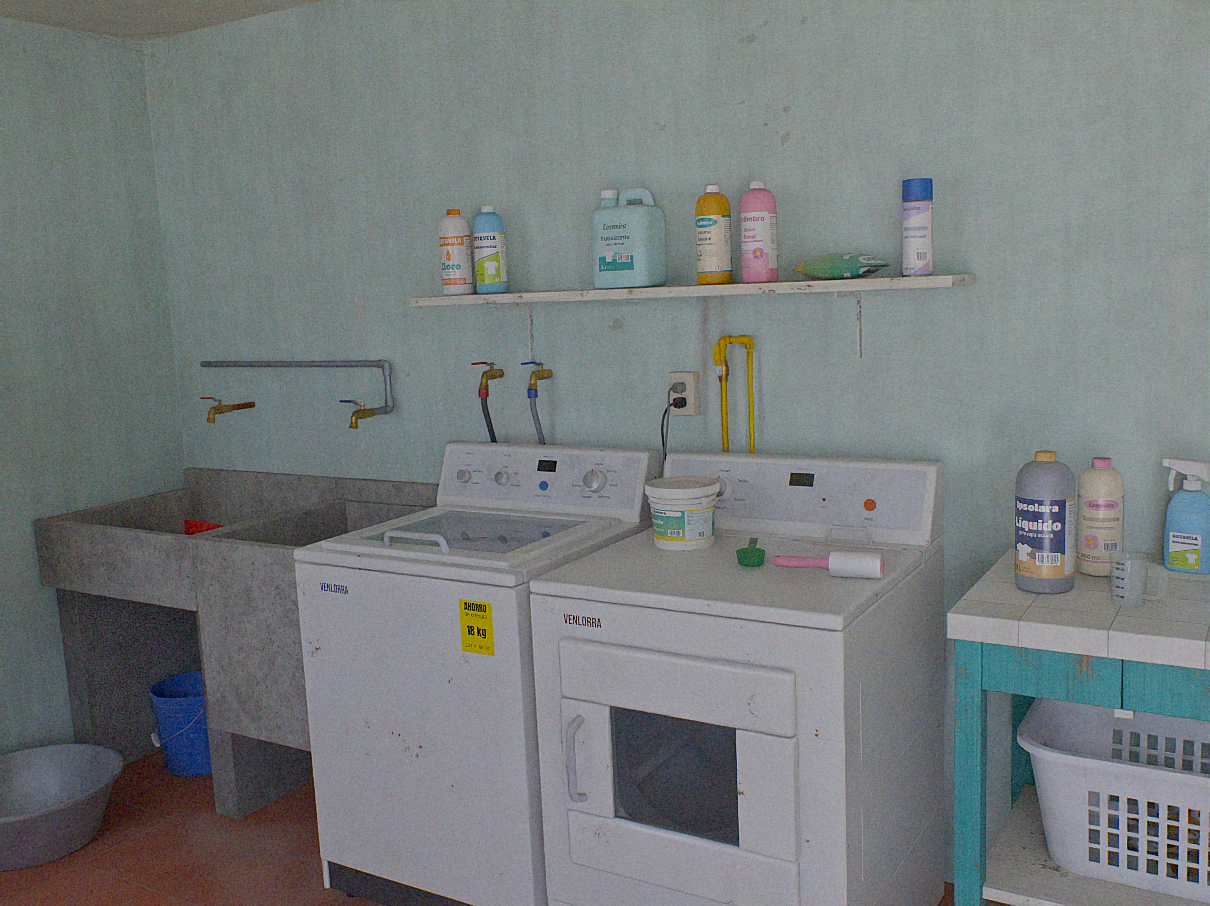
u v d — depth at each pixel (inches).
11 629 140.99
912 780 96.65
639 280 112.17
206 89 148.70
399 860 107.78
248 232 148.68
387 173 135.21
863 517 101.77
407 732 104.68
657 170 116.85
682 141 114.92
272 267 147.39
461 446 126.73
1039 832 95.28
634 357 121.59
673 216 116.71
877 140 104.83
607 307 122.38
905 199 99.00
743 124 111.30
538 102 122.96
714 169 113.59
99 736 146.29
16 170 139.25
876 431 109.06
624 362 122.32
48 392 143.95
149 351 156.37
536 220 125.38
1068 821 87.42
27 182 140.50
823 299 109.80
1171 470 92.13
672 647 87.53
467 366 133.39
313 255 143.36
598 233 114.02
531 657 98.12
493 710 98.90
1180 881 84.24
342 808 110.80
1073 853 88.01
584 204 121.92
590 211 121.67
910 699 95.17
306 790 139.65
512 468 122.43
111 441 151.89
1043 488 86.19
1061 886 86.92
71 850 126.01
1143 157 93.82
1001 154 99.47
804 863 84.43
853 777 83.36
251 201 147.55
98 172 148.71
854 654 82.47
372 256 138.36
